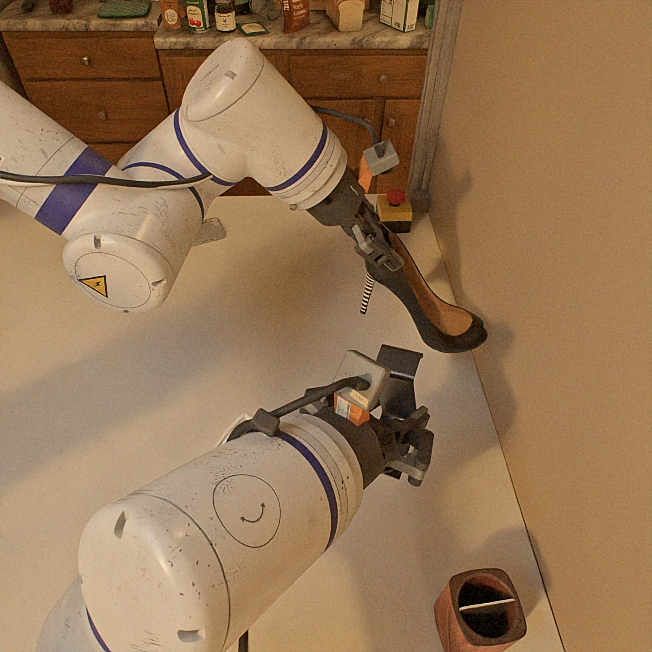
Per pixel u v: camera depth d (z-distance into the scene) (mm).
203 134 523
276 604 626
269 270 1034
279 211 1169
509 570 656
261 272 1029
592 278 520
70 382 844
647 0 428
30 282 1002
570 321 565
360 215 650
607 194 491
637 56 443
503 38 726
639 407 452
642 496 452
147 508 259
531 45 640
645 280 440
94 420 796
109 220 459
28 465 744
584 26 522
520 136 679
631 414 464
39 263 1040
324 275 1026
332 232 1119
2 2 2082
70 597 337
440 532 687
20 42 2001
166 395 829
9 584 638
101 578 270
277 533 288
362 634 606
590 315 525
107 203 467
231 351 892
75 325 928
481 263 838
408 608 625
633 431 461
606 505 506
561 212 578
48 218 464
